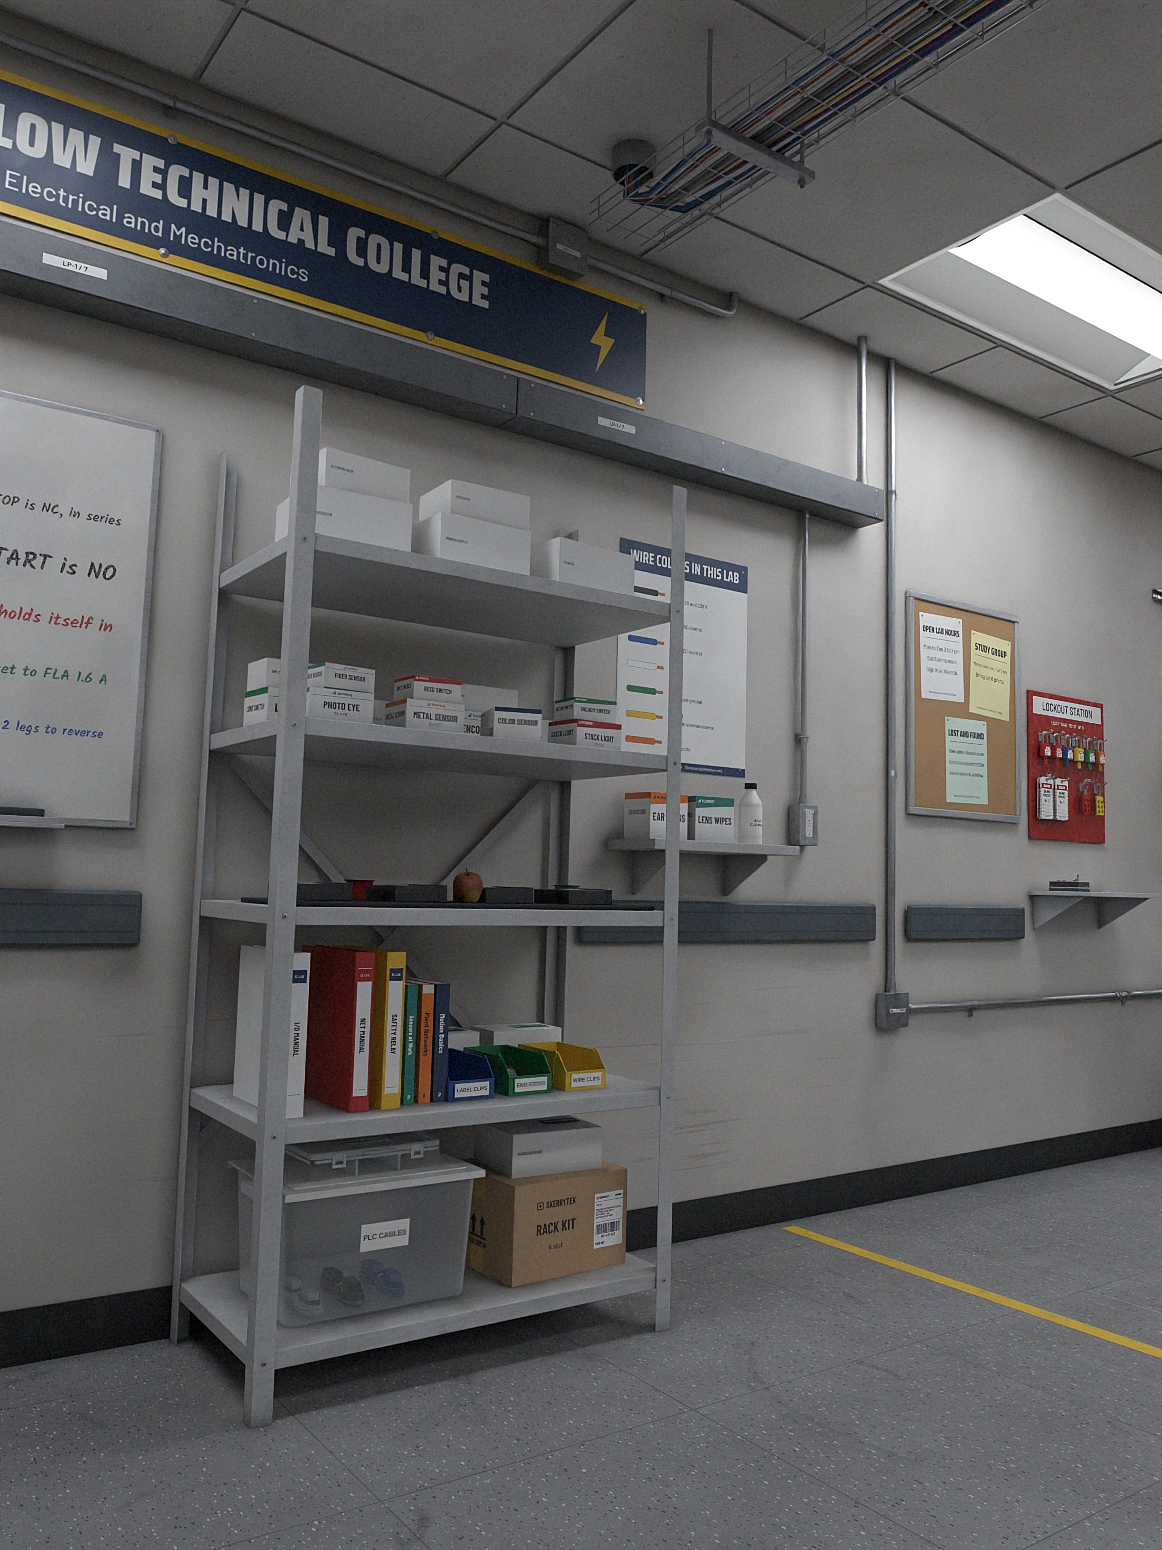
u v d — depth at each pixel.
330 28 2.430
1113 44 2.406
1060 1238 3.288
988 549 4.159
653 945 3.200
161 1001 2.458
